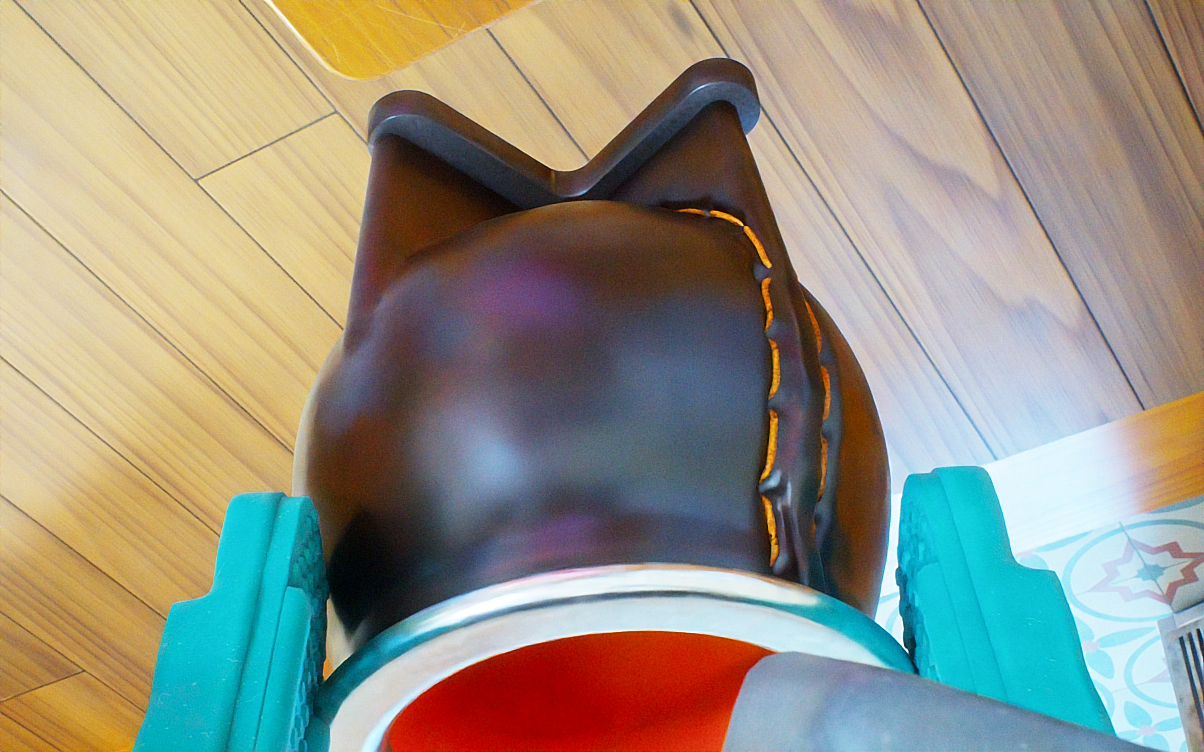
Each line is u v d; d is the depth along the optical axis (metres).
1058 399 1.665
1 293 1.575
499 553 0.235
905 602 0.254
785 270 0.269
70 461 1.745
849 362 0.271
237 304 1.582
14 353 1.631
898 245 1.522
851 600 0.249
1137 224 1.502
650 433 0.242
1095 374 1.639
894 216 1.498
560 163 1.458
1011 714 0.083
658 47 1.371
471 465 0.243
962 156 1.449
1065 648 0.212
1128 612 1.916
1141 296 1.565
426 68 1.388
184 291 1.571
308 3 0.393
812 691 0.086
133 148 1.451
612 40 1.367
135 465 1.748
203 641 0.218
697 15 1.349
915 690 0.082
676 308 0.252
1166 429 1.695
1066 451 1.720
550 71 1.389
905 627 0.255
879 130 1.430
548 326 0.249
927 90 1.400
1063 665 0.210
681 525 0.236
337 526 0.257
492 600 0.224
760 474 0.246
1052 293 1.563
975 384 1.651
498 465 0.242
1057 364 1.630
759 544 0.239
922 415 1.683
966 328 1.596
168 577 1.884
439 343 0.253
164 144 1.447
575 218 0.267
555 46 1.372
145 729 0.206
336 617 0.259
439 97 1.409
